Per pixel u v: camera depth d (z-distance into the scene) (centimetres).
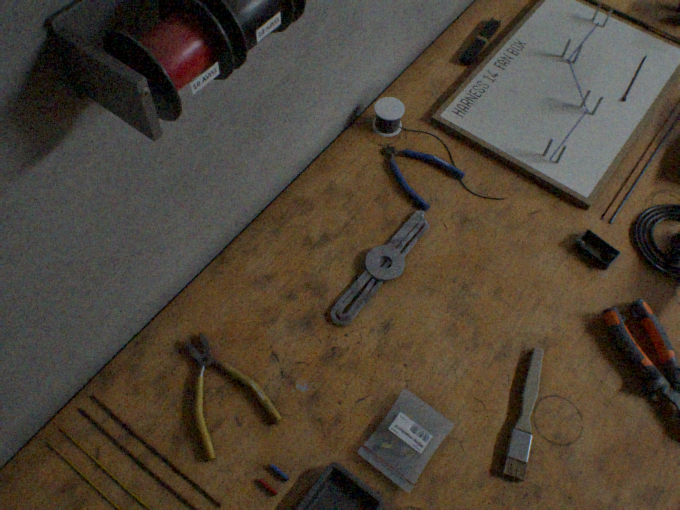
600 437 77.7
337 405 78.8
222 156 76.3
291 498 73.1
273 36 71.3
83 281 67.4
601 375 81.8
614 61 110.0
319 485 72.4
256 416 77.8
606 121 102.8
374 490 73.8
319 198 94.8
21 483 73.1
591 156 98.9
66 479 73.4
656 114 105.6
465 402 79.5
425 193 95.9
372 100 105.3
